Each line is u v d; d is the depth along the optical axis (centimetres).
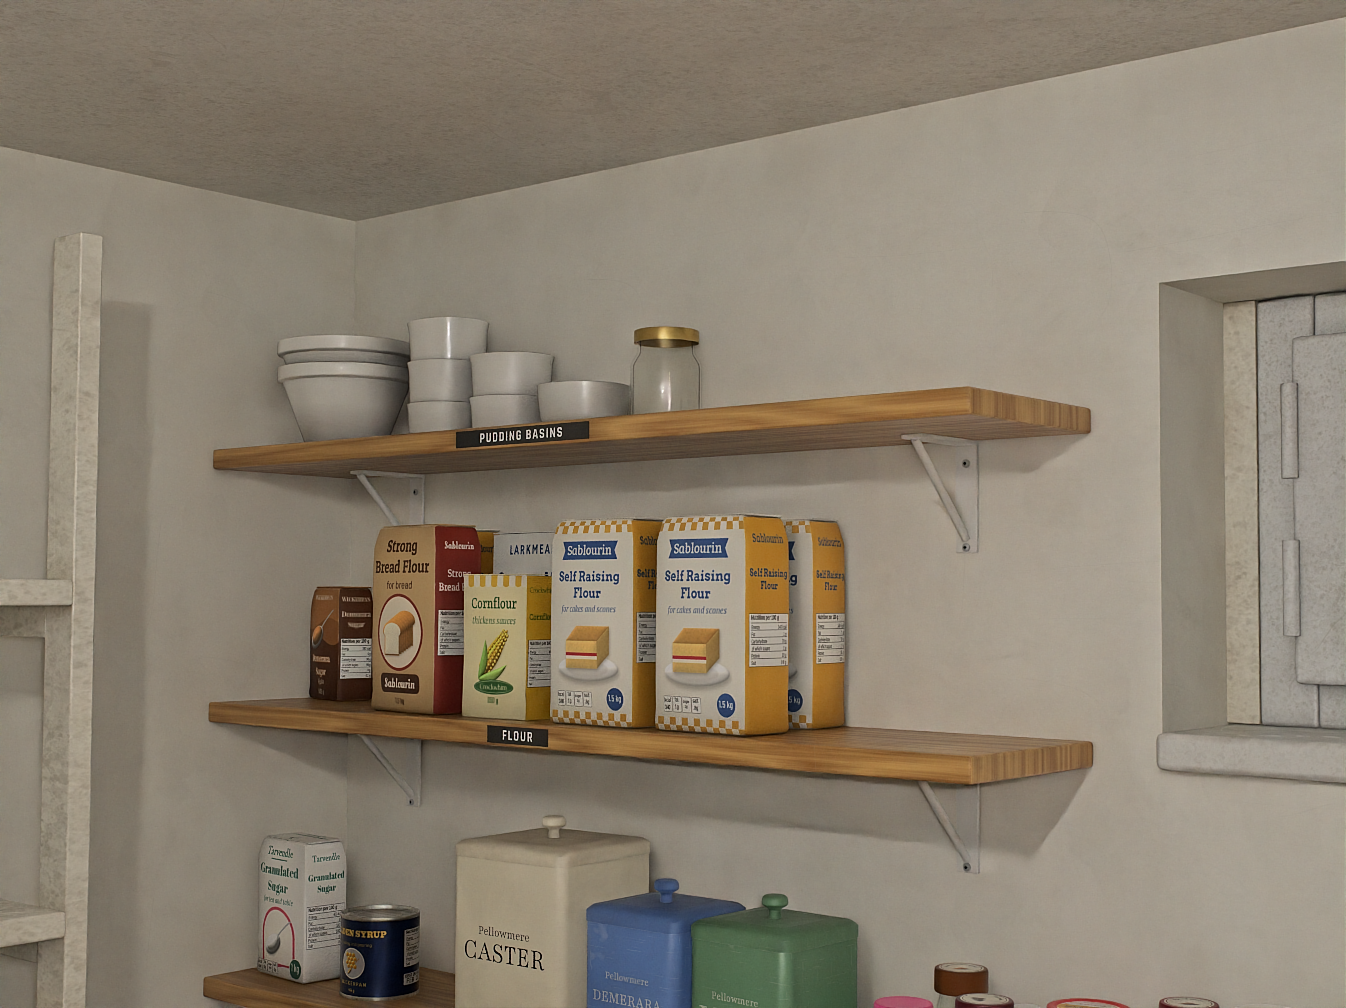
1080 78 152.1
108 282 188.5
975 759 133.9
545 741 162.3
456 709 177.4
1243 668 153.8
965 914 156.0
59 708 151.9
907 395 138.5
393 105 163.8
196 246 197.0
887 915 161.2
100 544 186.9
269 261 204.5
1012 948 152.8
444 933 199.0
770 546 153.2
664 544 157.3
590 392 176.2
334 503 210.7
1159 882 144.4
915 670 160.4
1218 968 140.9
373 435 197.1
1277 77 140.8
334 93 160.0
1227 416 155.7
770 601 152.8
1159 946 144.2
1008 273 155.9
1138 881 145.6
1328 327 149.9
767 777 170.7
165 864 191.8
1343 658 145.8
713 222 177.9
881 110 164.5
